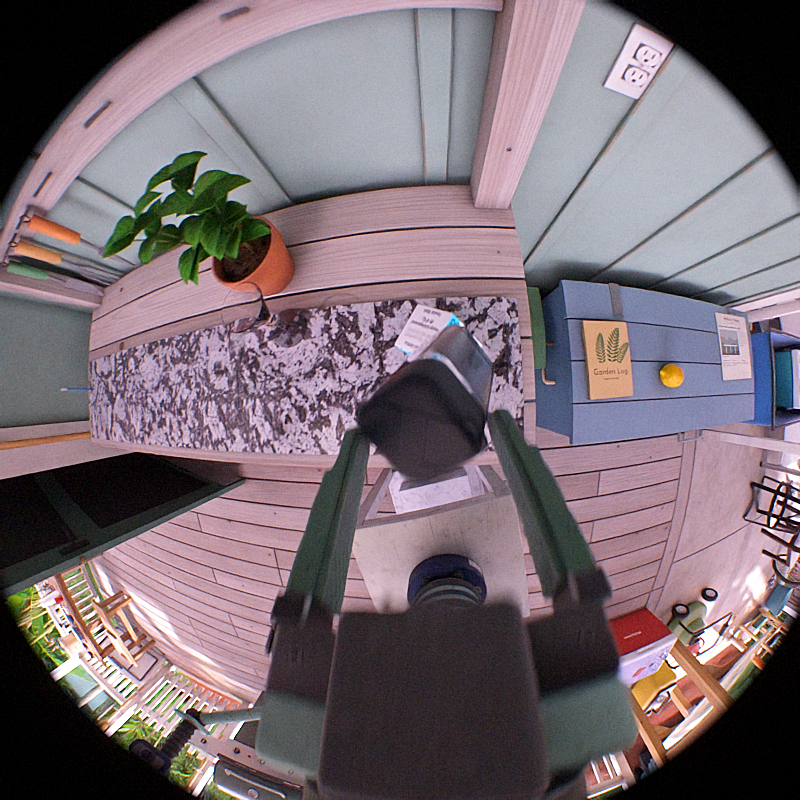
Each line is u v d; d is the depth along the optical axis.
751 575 0.989
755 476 1.029
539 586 1.233
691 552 1.116
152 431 0.460
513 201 0.461
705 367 0.627
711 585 1.075
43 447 0.423
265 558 1.373
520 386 0.392
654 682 0.908
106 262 0.411
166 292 0.454
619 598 1.181
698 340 0.628
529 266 0.751
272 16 0.067
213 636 1.477
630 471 1.175
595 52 0.100
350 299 0.415
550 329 0.831
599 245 0.579
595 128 0.225
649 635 0.901
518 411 0.393
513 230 0.388
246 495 1.369
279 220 0.424
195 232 0.197
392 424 0.130
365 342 0.411
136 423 0.466
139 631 1.648
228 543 1.397
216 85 0.145
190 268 0.248
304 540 0.088
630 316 0.659
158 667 1.435
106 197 0.223
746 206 0.198
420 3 0.075
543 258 0.709
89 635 0.969
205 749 0.560
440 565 0.500
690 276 0.602
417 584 0.503
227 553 1.402
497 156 0.267
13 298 0.261
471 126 0.278
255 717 0.219
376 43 0.140
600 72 0.126
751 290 0.506
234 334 0.432
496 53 0.127
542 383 0.936
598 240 0.555
